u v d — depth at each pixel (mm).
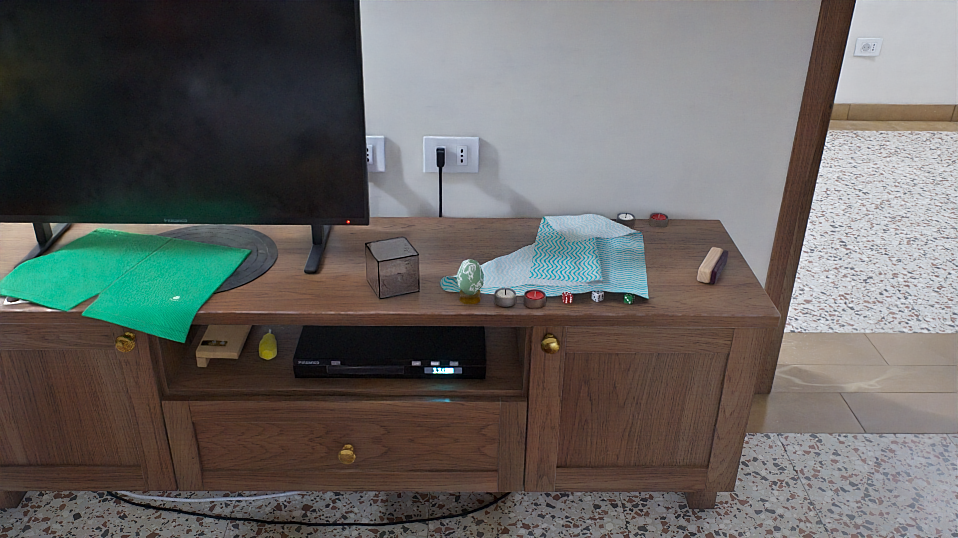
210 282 1534
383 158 1807
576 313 1471
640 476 1661
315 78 1502
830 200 3207
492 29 1692
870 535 1698
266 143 1557
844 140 3820
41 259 1597
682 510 1751
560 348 1518
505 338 1745
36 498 1752
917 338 2353
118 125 1537
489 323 1475
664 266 1630
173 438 1599
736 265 1639
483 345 1625
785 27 1699
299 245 1685
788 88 1758
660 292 1540
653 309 1486
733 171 1842
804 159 1822
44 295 1480
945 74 3991
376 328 1673
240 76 1499
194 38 1467
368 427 1604
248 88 1509
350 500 1761
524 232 1754
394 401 1568
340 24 1459
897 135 3893
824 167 3515
